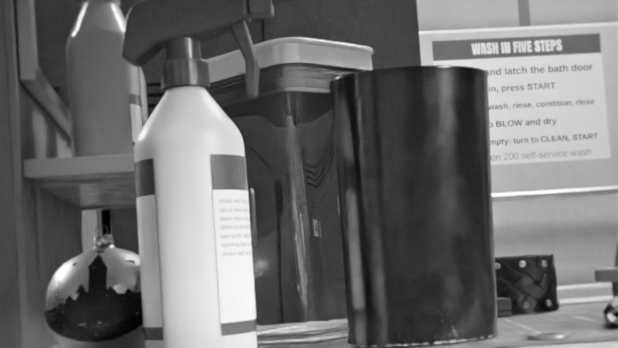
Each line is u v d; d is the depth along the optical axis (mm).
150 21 652
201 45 1982
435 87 622
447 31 2791
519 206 2775
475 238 628
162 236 623
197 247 619
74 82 1093
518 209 2774
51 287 685
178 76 646
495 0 2851
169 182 623
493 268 646
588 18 2878
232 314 624
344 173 636
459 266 619
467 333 618
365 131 624
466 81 633
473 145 633
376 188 620
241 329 628
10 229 1026
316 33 2010
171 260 620
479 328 625
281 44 708
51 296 679
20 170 1032
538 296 916
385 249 617
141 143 636
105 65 1092
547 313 903
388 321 614
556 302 931
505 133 2785
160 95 1964
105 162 1052
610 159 2814
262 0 652
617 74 2835
